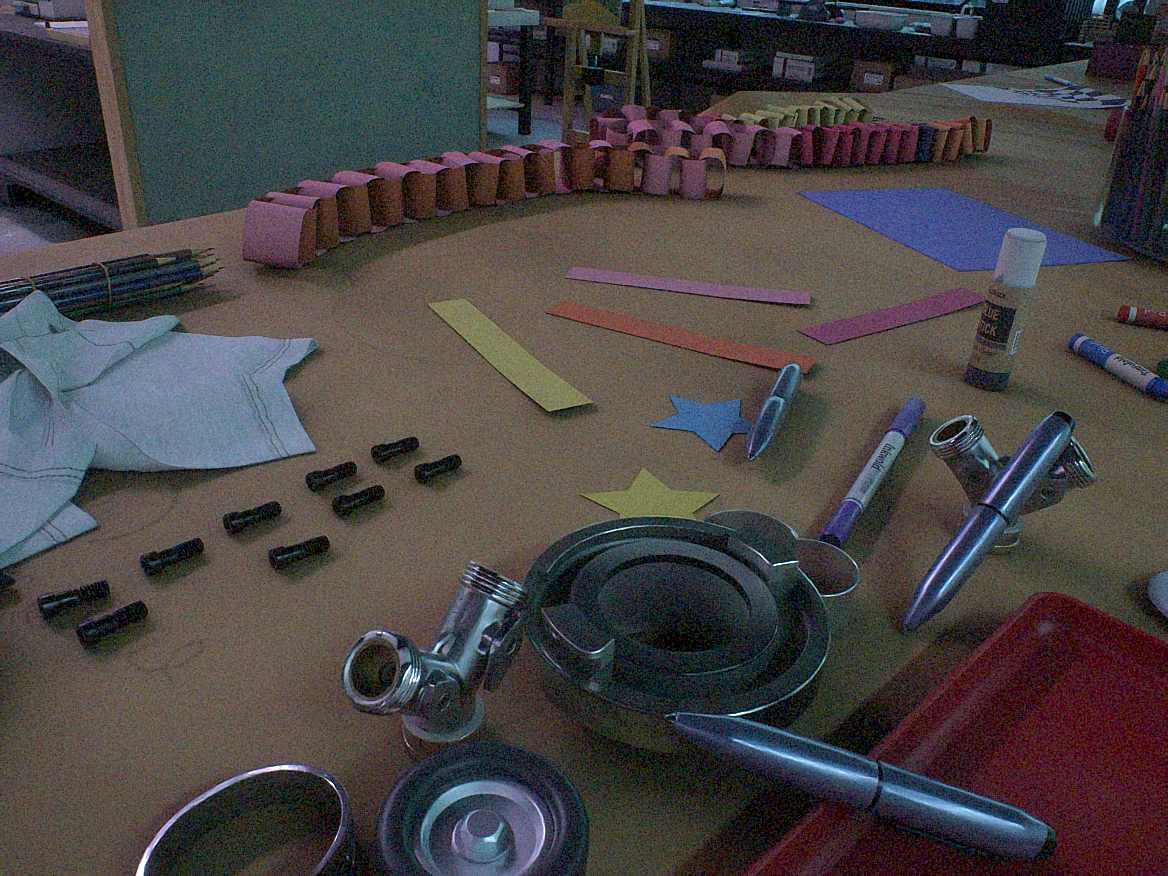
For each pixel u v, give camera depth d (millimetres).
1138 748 341
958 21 5078
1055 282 864
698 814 311
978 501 417
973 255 926
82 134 4125
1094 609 386
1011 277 598
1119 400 632
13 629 372
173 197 2893
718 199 1073
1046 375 664
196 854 287
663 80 7234
